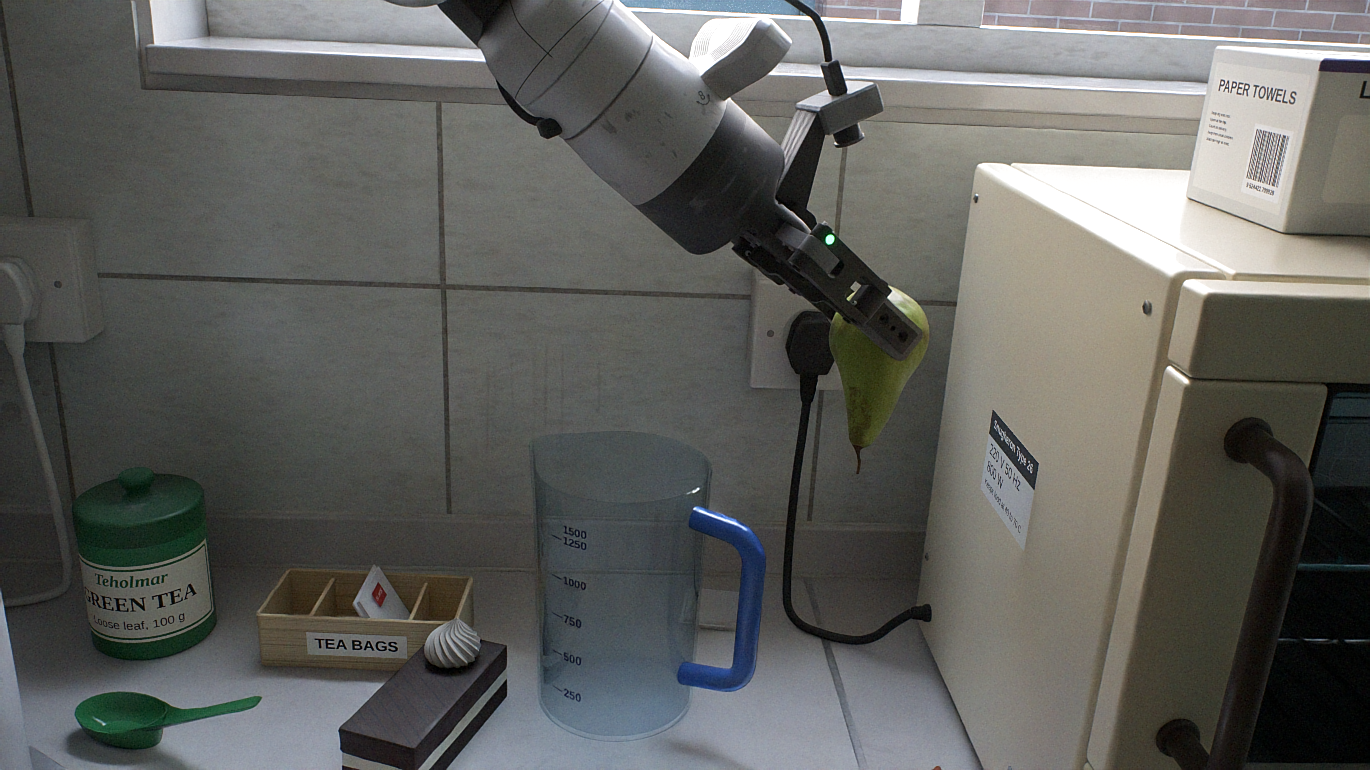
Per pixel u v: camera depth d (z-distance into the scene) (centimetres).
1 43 79.4
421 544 93.5
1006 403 68.5
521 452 92.0
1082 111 83.5
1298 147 55.5
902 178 85.8
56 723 73.2
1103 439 54.8
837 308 60.6
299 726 74.1
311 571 84.9
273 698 76.8
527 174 84.4
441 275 86.7
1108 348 54.5
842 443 93.2
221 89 81.9
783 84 81.8
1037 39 94.2
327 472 91.8
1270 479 44.9
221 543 92.5
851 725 76.9
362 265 86.1
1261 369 46.7
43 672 78.3
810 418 92.3
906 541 95.6
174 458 90.7
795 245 57.2
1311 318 46.1
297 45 84.8
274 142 82.7
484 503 93.4
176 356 87.9
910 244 87.6
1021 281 66.6
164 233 84.5
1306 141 55.1
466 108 82.5
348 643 79.4
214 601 84.3
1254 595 45.7
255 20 90.7
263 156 83.0
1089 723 56.0
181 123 81.9
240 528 92.2
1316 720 65.7
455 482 92.7
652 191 57.2
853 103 59.9
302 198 84.2
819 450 93.3
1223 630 51.0
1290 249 53.3
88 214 83.8
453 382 89.7
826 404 91.9
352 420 90.4
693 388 90.9
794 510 87.8
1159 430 49.2
